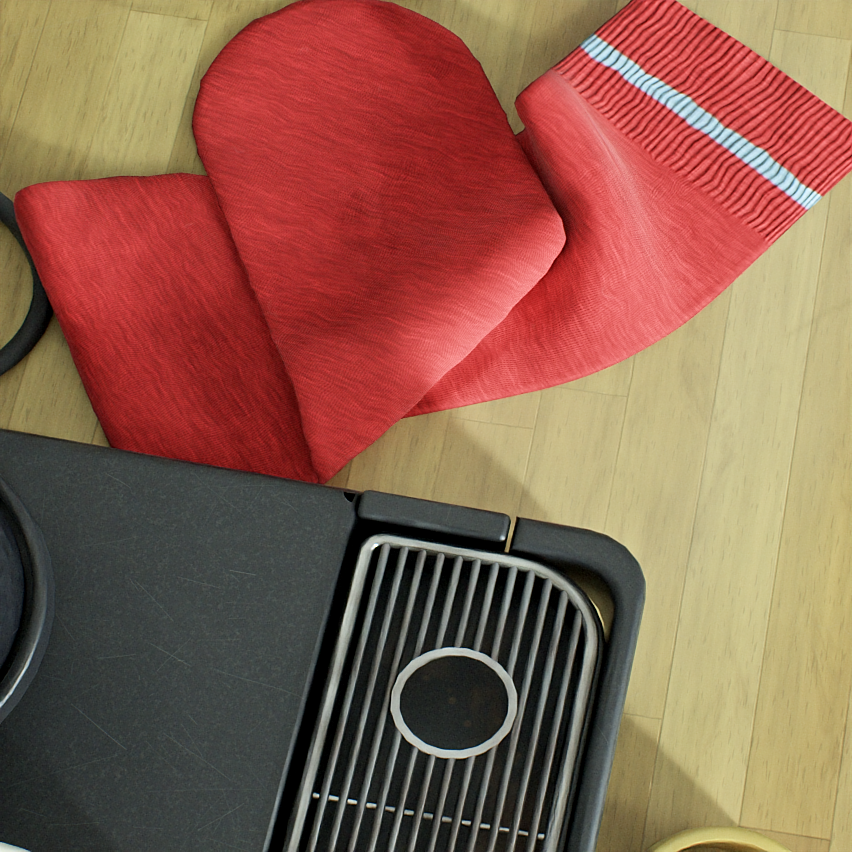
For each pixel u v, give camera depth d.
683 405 0.534
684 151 0.558
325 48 0.568
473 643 0.475
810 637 0.512
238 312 0.537
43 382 0.533
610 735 0.467
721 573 0.518
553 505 0.524
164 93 0.564
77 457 0.489
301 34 0.569
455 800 0.486
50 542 0.481
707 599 0.515
